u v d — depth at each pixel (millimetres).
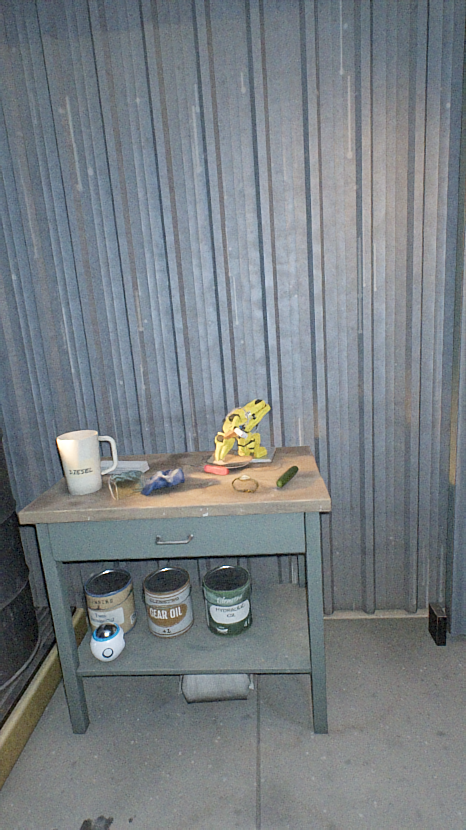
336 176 1633
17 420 1897
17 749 1439
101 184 1694
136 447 1920
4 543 1529
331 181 1638
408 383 1765
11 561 1562
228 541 1306
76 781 1366
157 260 1742
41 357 1858
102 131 1653
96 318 1804
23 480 1989
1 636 1510
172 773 1366
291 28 1542
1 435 1568
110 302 1790
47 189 1712
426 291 1699
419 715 1495
